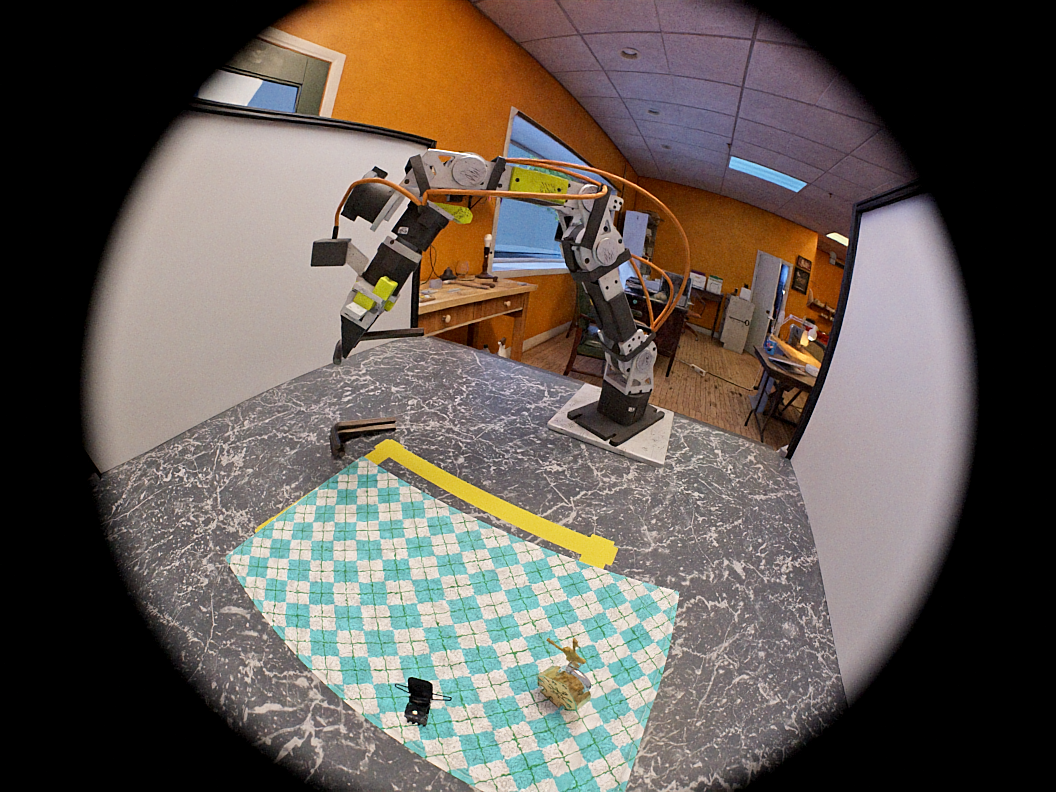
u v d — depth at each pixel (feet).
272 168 1.318
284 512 1.114
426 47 3.173
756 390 11.538
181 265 1.013
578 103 8.425
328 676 0.565
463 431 1.984
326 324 2.409
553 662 0.796
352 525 1.184
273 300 1.837
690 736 0.488
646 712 0.594
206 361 1.405
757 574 1.110
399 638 0.789
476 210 6.785
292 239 1.784
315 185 1.731
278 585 0.790
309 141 1.453
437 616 0.908
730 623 0.893
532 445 1.951
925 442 0.580
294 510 1.146
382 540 1.158
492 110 5.538
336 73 2.350
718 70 3.931
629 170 15.988
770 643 0.749
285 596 0.764
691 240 18.087
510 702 0.642
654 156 12.967
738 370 13.628
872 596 0.582
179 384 1.214
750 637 0.805
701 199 16.579
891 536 0.623
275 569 0.846
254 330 1.755
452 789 0.354
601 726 0.563
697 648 0.815
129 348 0.820
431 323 4.690
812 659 0.614
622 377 2.205
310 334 2.283
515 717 0.592
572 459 1.873
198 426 1.396
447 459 1.727
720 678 0.669
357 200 0.984
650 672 0.741
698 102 5.917
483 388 2.527
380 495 1.382
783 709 0.479
